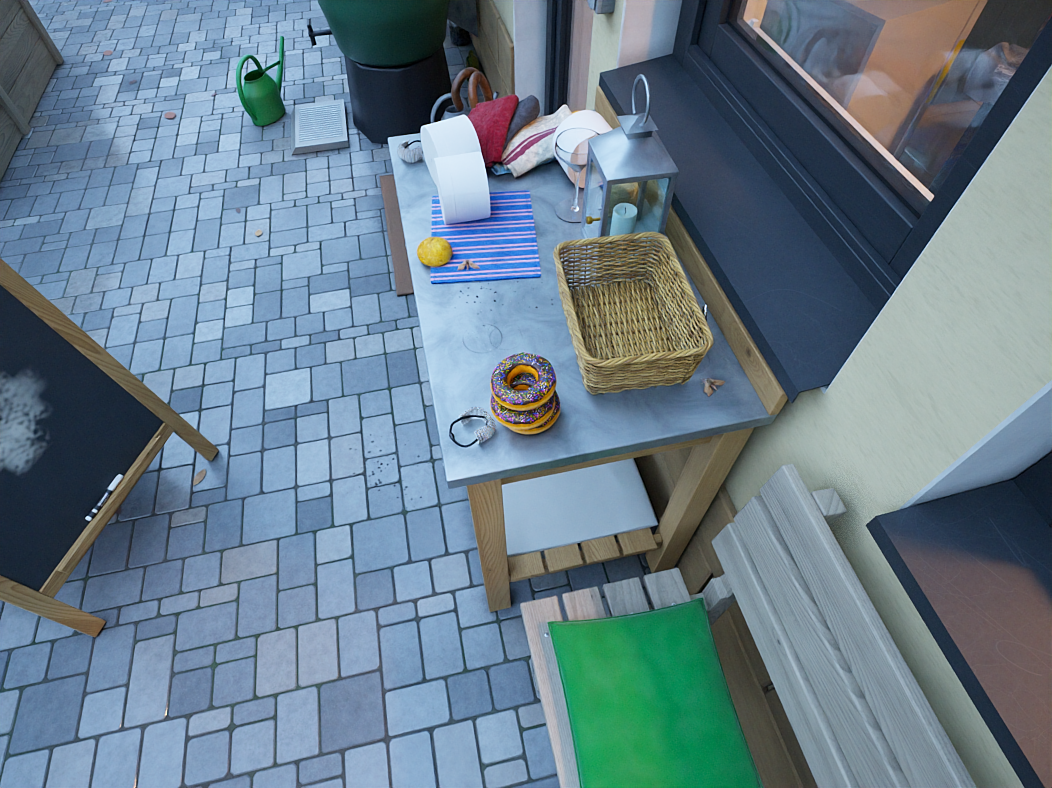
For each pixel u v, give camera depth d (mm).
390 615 1589
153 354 2142
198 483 1832
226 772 1387
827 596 818
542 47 2532
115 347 2165
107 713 1464
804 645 875
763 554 950
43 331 1410
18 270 2420
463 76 1582
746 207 1108
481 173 1180
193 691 1490
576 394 1013
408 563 1674
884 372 757
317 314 2241
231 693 1485
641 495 1527
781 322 950
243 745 1418
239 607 1609
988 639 667
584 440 959
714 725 981
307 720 1447
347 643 1550
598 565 1659
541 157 1365
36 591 1424
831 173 1007
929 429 703
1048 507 720
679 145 1239
